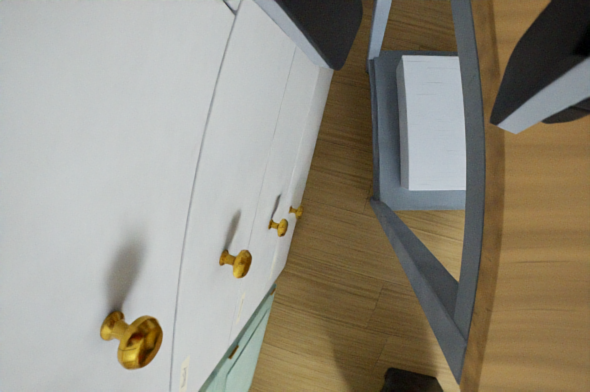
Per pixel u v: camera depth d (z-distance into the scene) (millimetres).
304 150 632
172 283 203
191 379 283
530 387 94
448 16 733
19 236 80
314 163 864
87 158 103
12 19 64
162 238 178
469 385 104
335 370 903
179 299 220
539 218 89
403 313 838
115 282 137
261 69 266
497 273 95
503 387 96
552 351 91
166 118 151
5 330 82
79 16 80
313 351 914
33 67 72
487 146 103
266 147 354
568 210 86
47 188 87
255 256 446
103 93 102
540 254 90
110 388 144
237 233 330
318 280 890
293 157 534
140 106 127
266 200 423
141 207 149
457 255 789
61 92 83
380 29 506
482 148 110
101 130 107
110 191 122
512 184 91
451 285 185
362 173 835
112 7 91
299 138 542
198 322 272
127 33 103
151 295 177
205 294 275
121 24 98
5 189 73
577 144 84
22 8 66
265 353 955
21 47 67
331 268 877
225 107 218
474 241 119
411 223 815
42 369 98
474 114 116
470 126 122
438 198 654
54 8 72
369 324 865
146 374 184
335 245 869
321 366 913
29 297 87
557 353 91
